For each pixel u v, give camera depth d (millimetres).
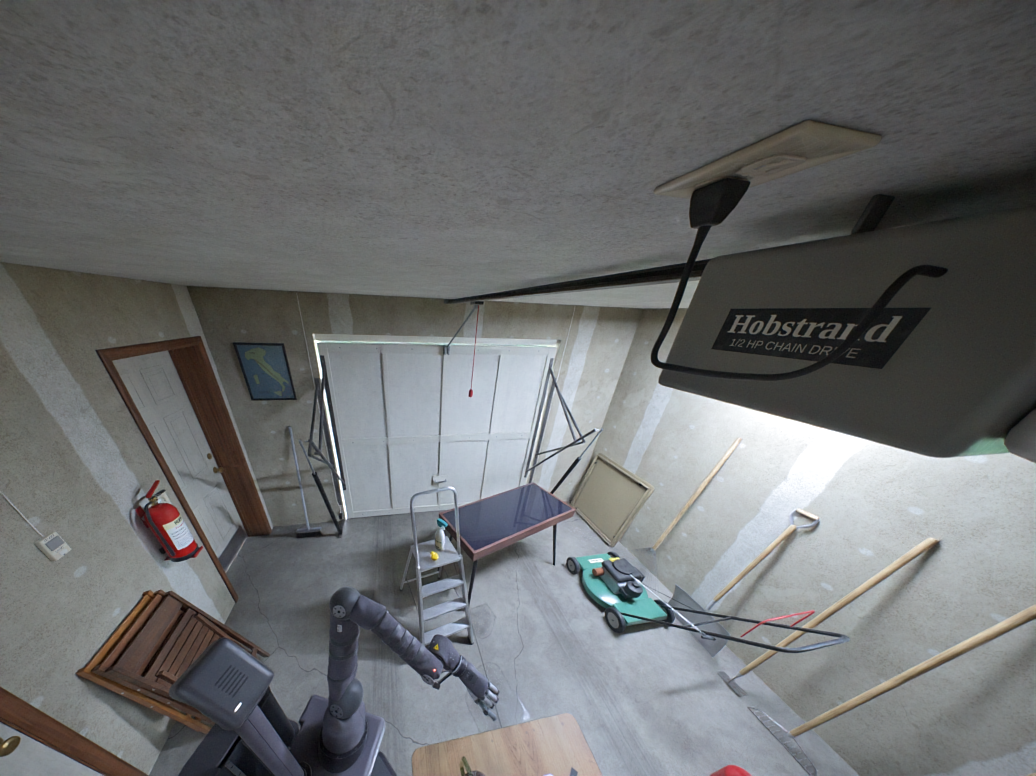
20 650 1070
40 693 1121
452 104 173
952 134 182
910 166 219
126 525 1525
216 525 2641
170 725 1726
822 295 293
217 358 2394
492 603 2569
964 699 1336
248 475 2844
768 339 336
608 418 3385
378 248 584
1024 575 1191
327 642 2218
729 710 1920
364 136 209
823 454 1723
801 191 266
